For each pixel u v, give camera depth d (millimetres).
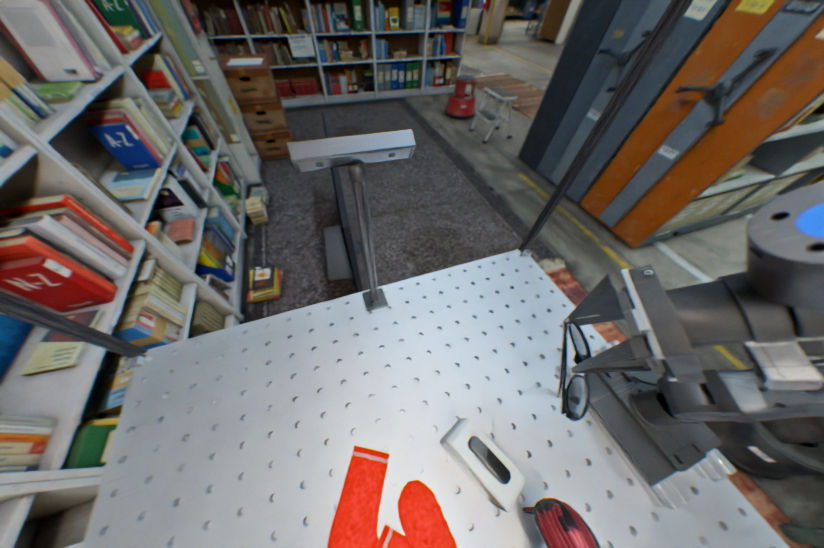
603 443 475
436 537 384
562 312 649
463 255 1889
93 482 567
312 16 2948
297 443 462
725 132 1377
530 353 579
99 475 583
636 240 1924
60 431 551
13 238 591
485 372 550
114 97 1125
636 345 216
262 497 415
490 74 4832
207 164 1699
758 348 214
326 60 3318
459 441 391
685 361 199
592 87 1940
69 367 630
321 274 1741
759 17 1190
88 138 1095
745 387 326
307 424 480
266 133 2445
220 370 537
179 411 488
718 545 395
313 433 472
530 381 541
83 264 717
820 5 1031
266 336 587
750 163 1853
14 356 640
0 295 349
